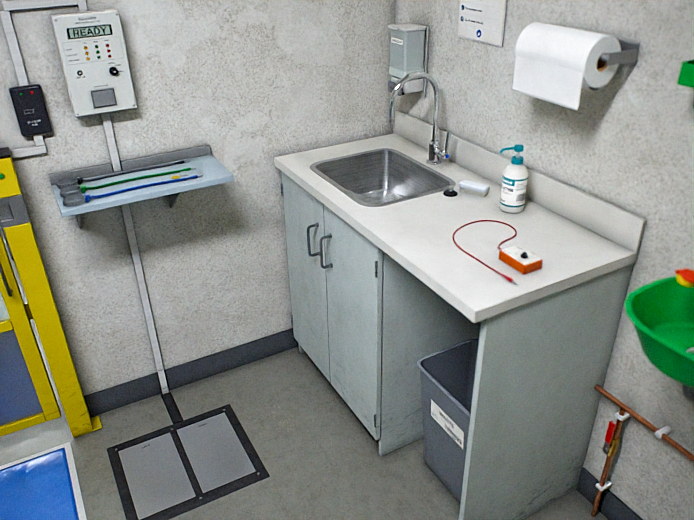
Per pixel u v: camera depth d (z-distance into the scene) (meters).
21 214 1.801
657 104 1.393
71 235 1.990
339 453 2.133
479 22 1.829
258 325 2.517
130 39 1.823
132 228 2.065
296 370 2.522
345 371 2.153
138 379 2.343
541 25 1.500
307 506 1.946
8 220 1.791
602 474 1.802
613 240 1.585
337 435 2.206
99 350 2.218
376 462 2.095
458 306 1.383
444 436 1.886
